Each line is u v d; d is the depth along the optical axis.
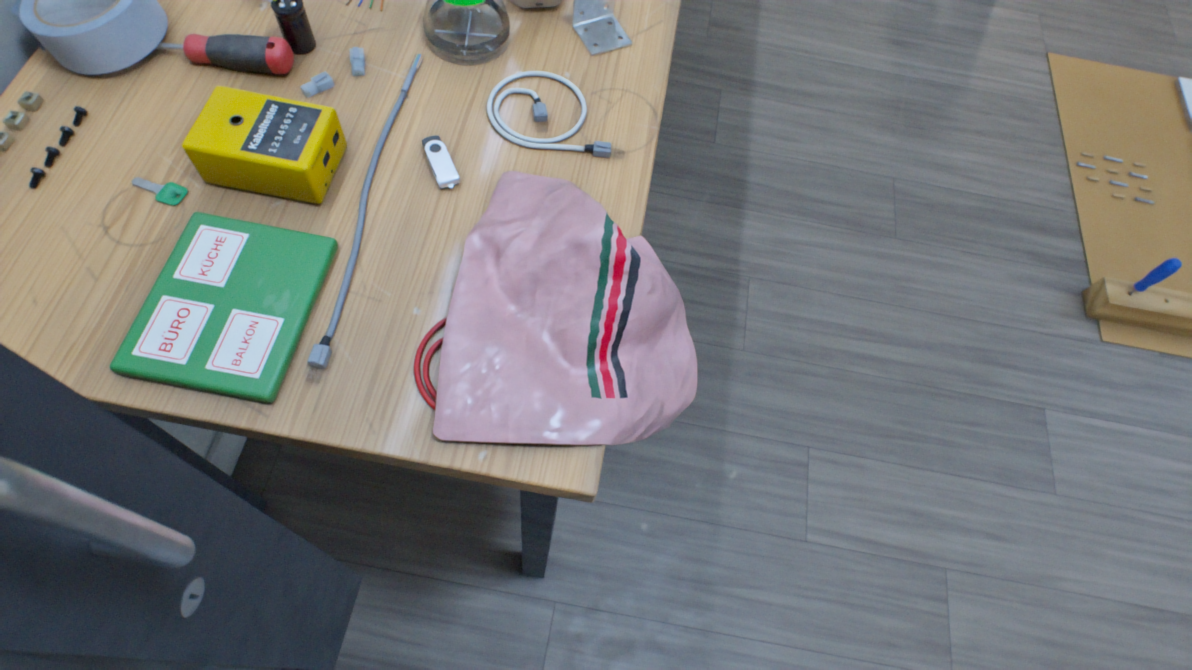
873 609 1.269
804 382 1.467
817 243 1.635
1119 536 1.374
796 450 1.396
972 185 1.761
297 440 0.537
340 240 0.616
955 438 1.439
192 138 0.588
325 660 0.506
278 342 0.553
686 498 1.332
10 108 0.649
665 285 0.591
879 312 1.563
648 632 1.218
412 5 0.759
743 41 1.927
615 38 0.759
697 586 1.260
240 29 0.720
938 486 1.388
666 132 1.750
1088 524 1.380
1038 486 1.407
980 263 1.651
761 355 1.487
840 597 1.274
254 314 0.562
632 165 0.684
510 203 0.628
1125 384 1.534
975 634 1.265
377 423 0.544
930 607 1.280
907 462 1.405
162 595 0.272
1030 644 1.266
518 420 0.540
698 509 1.324
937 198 1.731
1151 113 1.936
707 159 1.722
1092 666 1.258
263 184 0.613
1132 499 1.412
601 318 0.568
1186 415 1.512
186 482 0.274
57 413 0.199
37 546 0.201
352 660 1.158
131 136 0.647
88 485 0.218
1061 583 1.322
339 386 0.555
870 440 1.420
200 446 1.177
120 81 0.675
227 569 0.323
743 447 1.389
